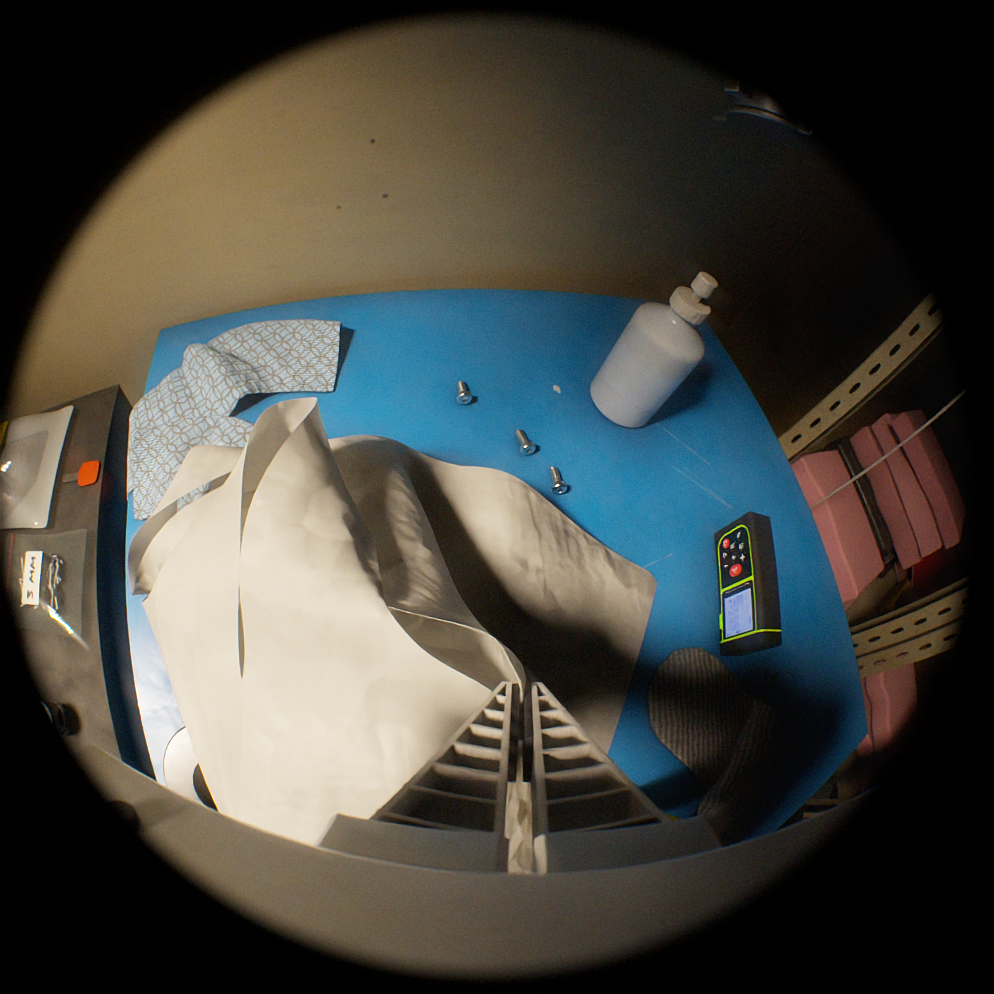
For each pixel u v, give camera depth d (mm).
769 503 376
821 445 1209
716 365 450
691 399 408
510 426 339
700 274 247
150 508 237
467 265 398
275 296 348
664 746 254
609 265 447
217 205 235
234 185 226
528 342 386
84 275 209
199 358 283
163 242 236
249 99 163
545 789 66
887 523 492
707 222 400
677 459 367
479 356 365
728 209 381
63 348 252
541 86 223
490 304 399
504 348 375
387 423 316
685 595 310
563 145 285
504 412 344
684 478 359
